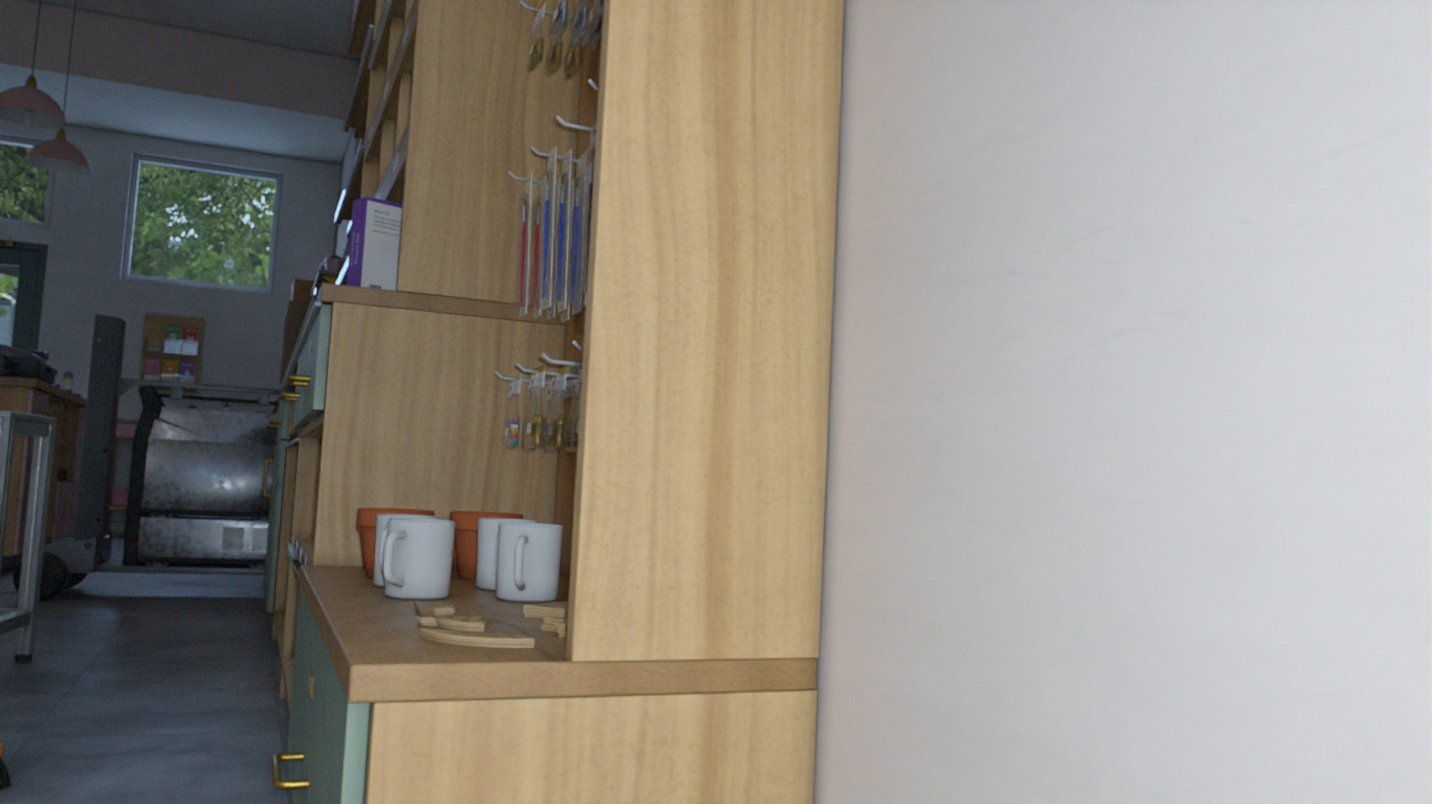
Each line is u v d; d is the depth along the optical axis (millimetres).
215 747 2141
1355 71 557
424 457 1838
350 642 974
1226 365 618
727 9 1024
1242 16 626
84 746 2095
